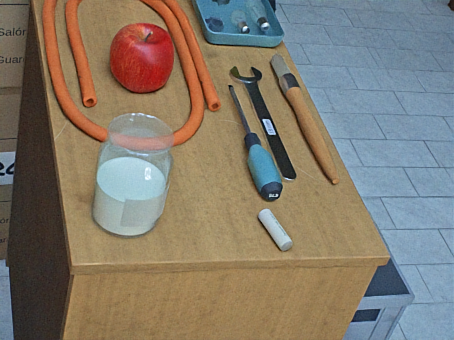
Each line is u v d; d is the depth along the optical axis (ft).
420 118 7.212
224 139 3.264
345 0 8.519
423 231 6.117
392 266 4.731
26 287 3.953
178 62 3.588
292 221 2.999
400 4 8.711
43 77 3.337
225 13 3.958
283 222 2.984
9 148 4.540
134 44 3.229
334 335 3.229
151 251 2.743
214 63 3.643
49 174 3.244
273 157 3.225
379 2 8.645
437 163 6.779
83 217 2.791
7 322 4.754
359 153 6.652
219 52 3.716
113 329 2.898
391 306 4.563
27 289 3.912
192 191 3.002
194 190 3.008
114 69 3.310
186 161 3.117
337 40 7.892
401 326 5.379
